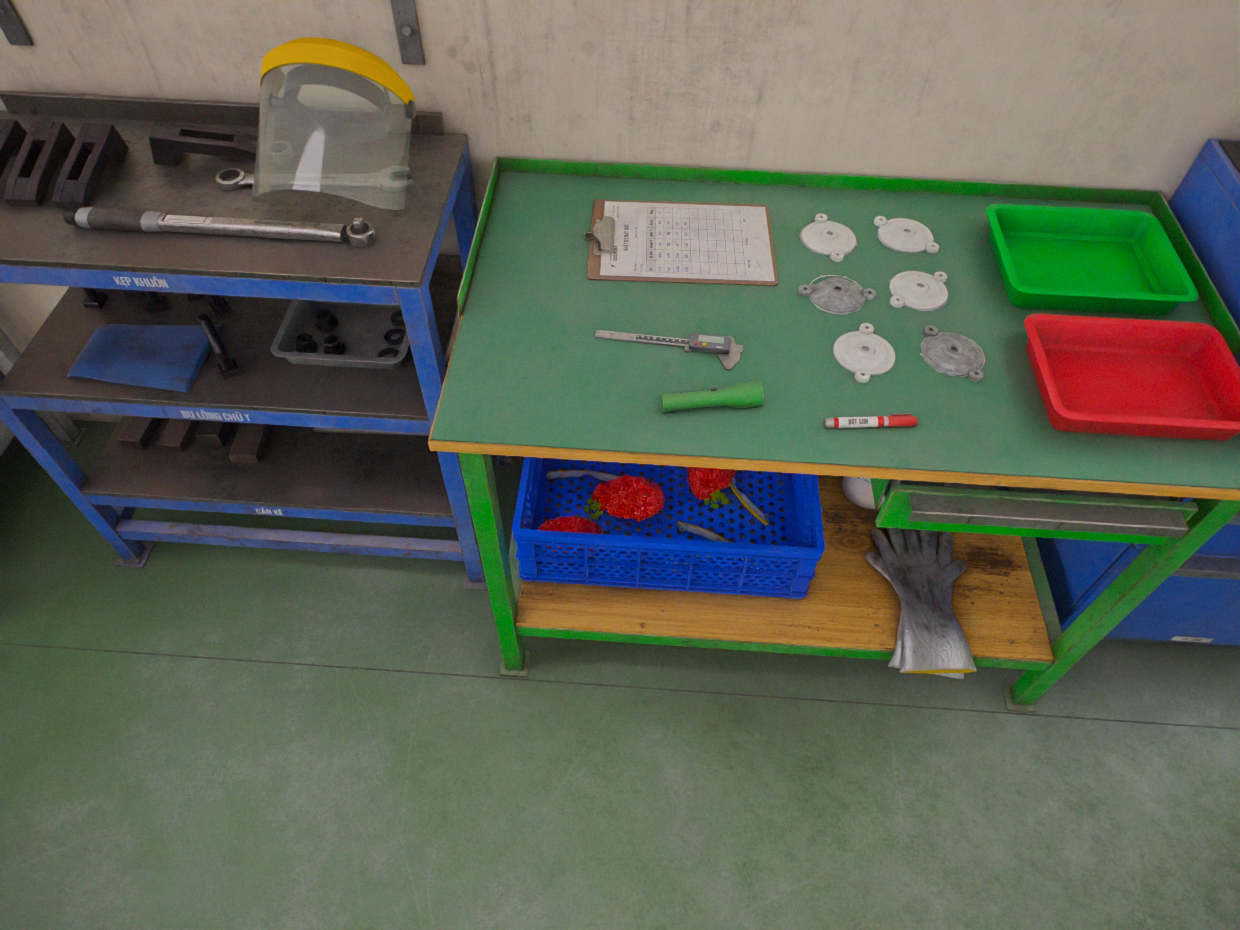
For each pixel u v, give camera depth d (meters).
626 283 1.407
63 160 1.463
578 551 1.668
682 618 1.722
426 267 1.316
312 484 1.832
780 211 1.537
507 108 1.507
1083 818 1.714
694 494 1.892
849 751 1.791
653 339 1.320
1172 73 1.380
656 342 1.316
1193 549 1.331
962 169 1.543
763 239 1.480
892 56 1.389
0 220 1.357
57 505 2.149
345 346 1.641
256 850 1.652
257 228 1.321
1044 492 1.341
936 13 1.331
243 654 1.906
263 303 1.716
